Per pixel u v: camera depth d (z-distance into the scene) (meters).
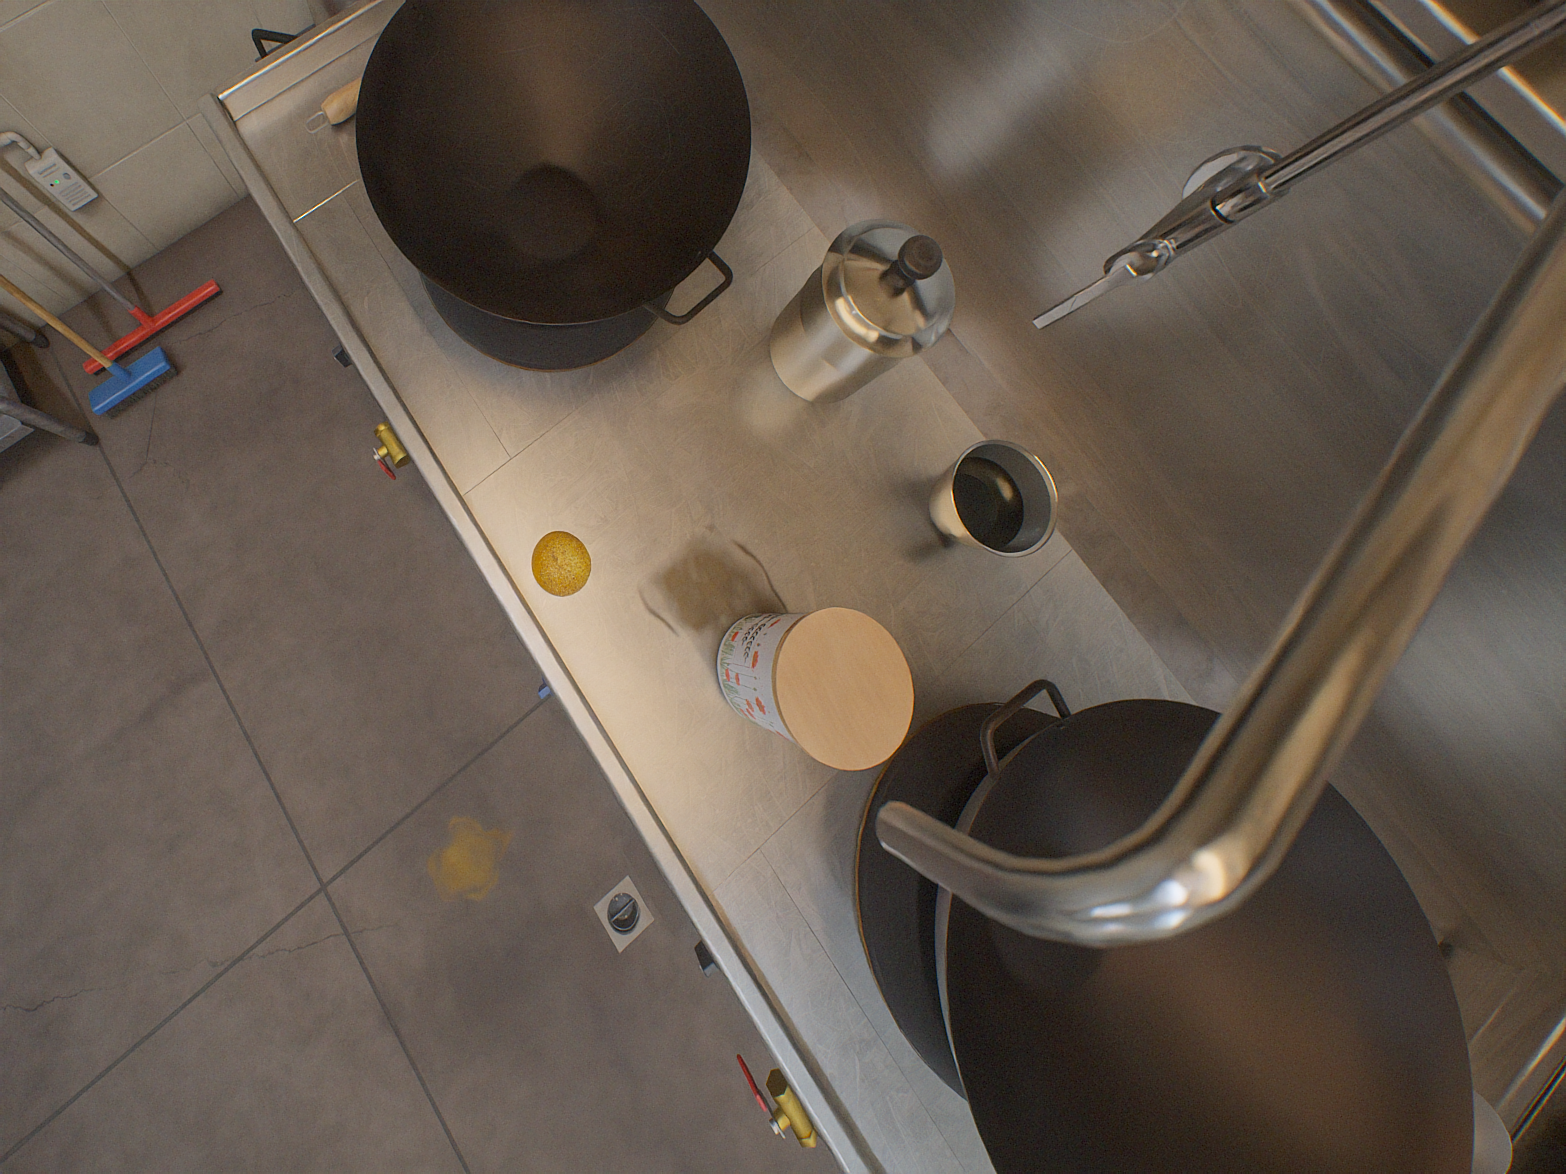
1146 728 0.479
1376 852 0.432
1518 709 0.468
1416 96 0.306
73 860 1.269
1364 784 0.595
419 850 1.287
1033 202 0.575
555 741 1.337
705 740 0.583
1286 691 0.146
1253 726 0.146
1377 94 0.373
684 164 0.606
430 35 0.588
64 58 1.104
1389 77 0.355
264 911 1.257
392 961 1.244
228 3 1.206
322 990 1.231
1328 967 0.456
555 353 0.621
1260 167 0.372
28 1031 1.206
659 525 0.624
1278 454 0.514
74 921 1.246
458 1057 1.212
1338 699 0.141
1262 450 0.522
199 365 1.496
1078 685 0.601
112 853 1.273
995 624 0.611
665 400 0.652
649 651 0.599
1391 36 0.352
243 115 0.712
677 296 0.677
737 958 0.515
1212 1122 0.459
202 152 1.417
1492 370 0.164
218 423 1.467
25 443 1.447
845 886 0.560
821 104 0.720
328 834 1.289
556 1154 1.183
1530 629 0.439
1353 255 0.417
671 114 0.614
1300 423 0.490
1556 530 0.404
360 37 0.729
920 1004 0.489
